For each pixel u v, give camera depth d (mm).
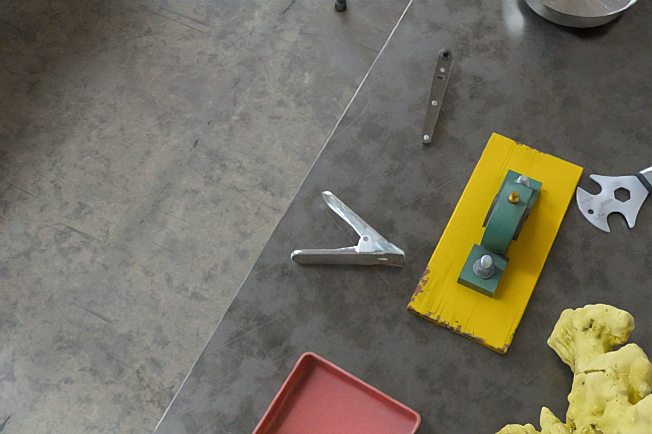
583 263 796
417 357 754
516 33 930
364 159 855
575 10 929
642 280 787
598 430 640
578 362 702
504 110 881
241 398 739
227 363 754
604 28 932
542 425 690
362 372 748
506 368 748
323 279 792
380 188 838
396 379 745
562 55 915
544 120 874
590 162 849
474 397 736
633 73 902
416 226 817
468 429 723
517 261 788
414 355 755
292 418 727
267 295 785
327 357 755
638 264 795
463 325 758
